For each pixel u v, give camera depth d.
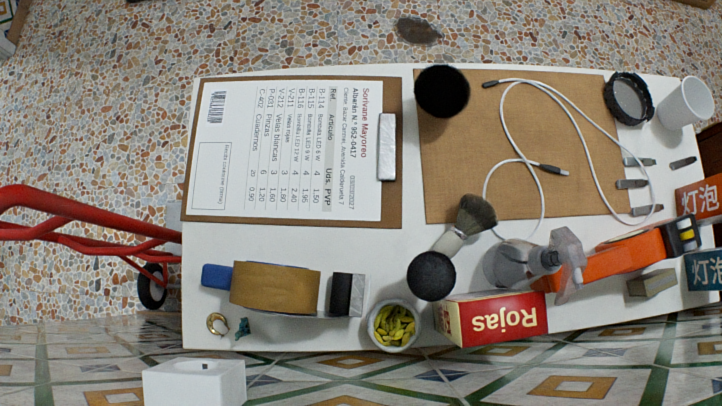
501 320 0.365
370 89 0.572
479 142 0.554
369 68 0.583
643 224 0.531
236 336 0.463
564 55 1.427
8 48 1.443
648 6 1.491
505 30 1.448
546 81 0.574
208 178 0.548
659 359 0.313
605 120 0.561
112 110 1.403
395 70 0.582
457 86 0.490
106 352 0.488
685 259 0.514
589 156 0.545
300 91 0.572
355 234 0.534
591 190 0.539
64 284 1.268
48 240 0.682
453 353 0.499
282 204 0.540
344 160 0.551
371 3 1.475
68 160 1.365
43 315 1.243
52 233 0.692
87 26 1.495
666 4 1.498
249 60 1.430
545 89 0.567
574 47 1.435
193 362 0.310
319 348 0.505
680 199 0.524
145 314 1.157
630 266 0.420
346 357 0.516
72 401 0.261
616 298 0.510
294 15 1.468
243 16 1.473
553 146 0.552
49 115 1.409
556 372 0.343
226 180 0.547
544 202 0.536
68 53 1.469
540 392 0.290
